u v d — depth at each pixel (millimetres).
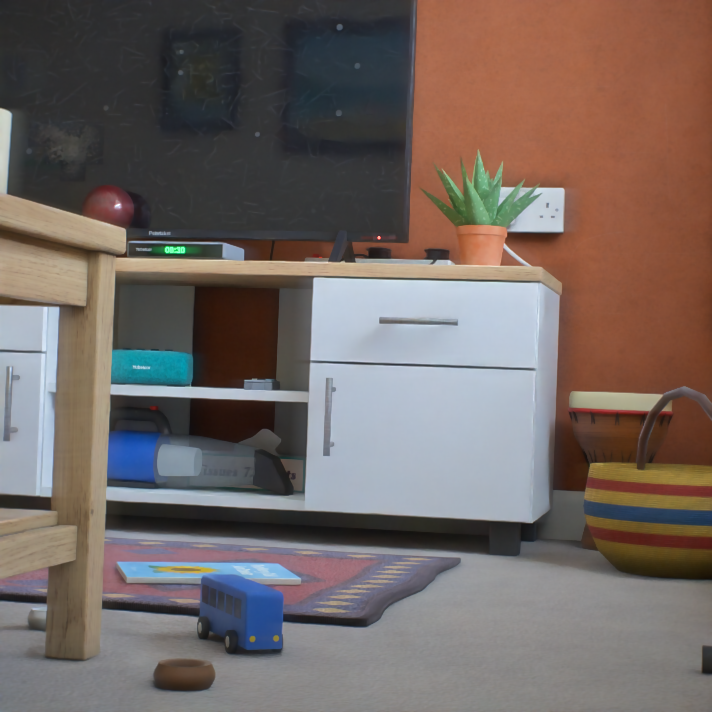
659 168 3168
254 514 3306
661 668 1721
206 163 3124
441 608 2124
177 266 2934
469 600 2215
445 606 2145
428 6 3275
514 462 2795
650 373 3161
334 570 2459
